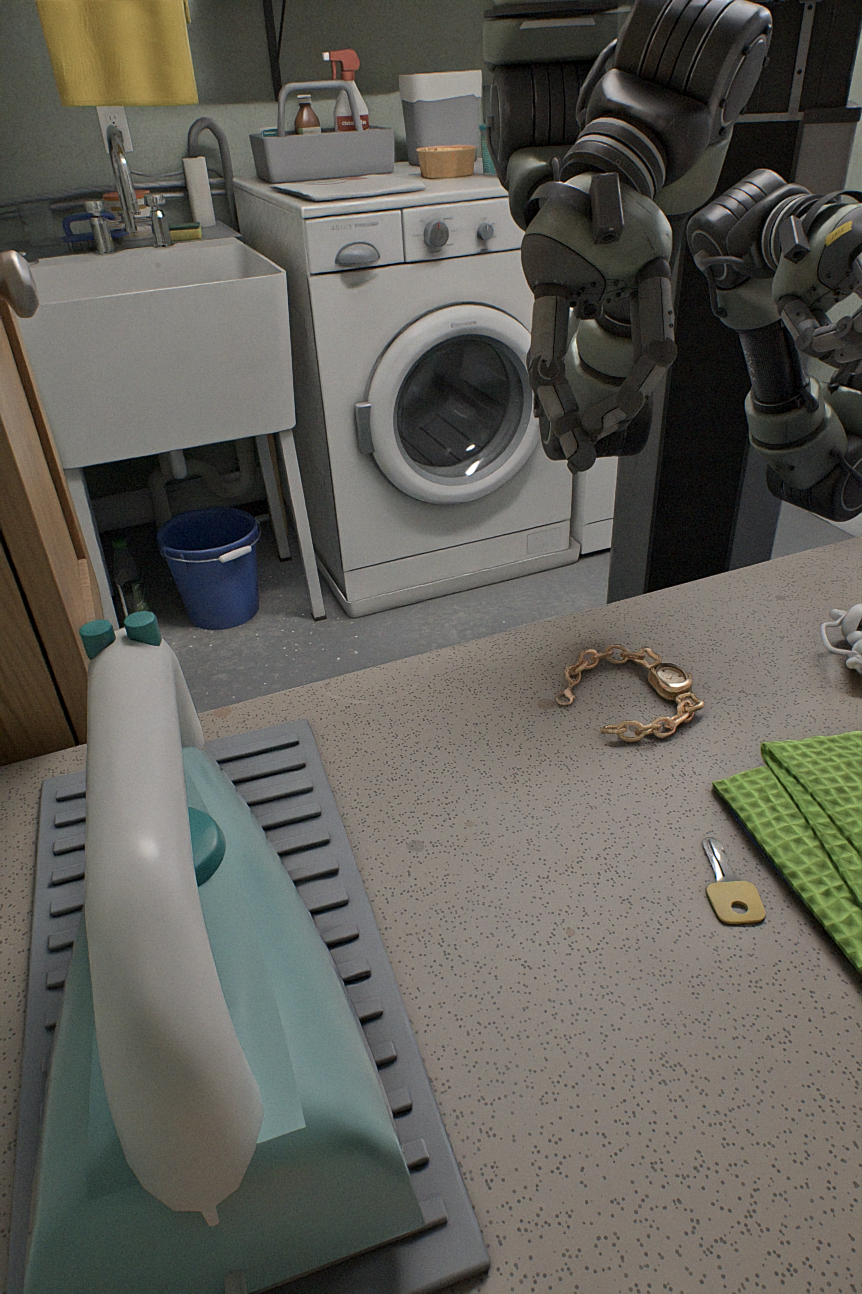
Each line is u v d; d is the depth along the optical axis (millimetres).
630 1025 347
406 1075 329
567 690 526
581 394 762
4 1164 314
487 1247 284
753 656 550
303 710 526
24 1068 338
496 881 410
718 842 421
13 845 444
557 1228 288
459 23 2492
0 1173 311
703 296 1162
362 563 2304
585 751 483
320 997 280
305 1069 252
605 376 730
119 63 1746
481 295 2047
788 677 531
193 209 2393
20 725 516
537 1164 305
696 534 1354
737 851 419
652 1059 335
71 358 1751
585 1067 333
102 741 274
